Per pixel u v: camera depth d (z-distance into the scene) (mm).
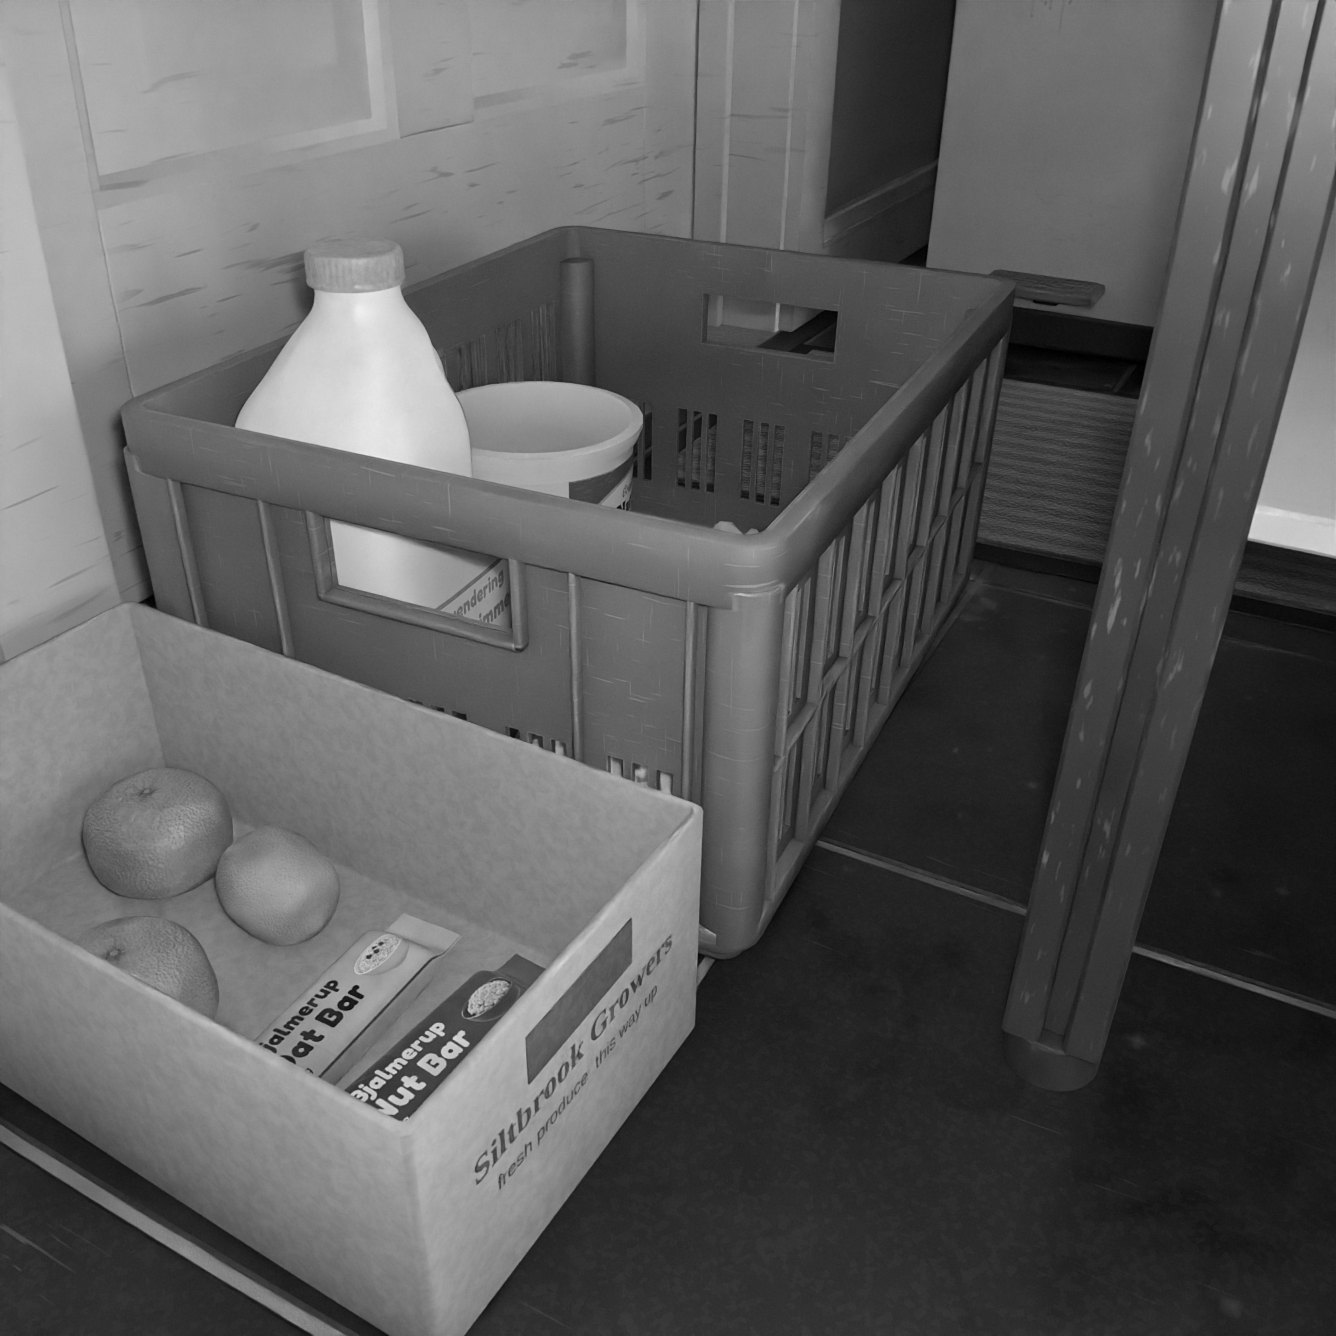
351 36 827
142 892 546
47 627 595
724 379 832
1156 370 347
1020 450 1031
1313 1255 424
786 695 484
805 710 528
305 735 551
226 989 518
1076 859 431
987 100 1198
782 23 1172
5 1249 419
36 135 638
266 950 537
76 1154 453
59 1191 439
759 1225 434
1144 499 364
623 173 1153
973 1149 462
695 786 497
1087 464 1007
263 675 547
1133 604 380
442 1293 375
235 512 535
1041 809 635
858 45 1316
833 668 557
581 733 504
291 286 827
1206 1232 432
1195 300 334
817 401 811
